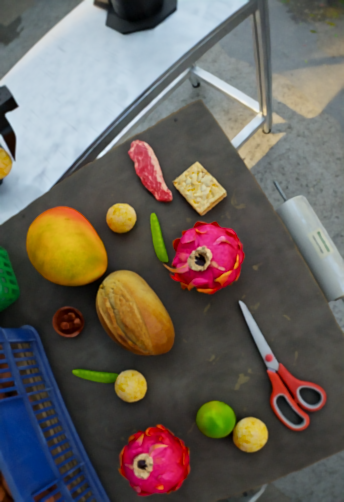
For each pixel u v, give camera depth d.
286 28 1.425
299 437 0.429
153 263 0.543
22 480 0.355
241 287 0.497
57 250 0.475
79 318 0.552
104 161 0.610
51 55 0.805
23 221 0.640
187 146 0.567
